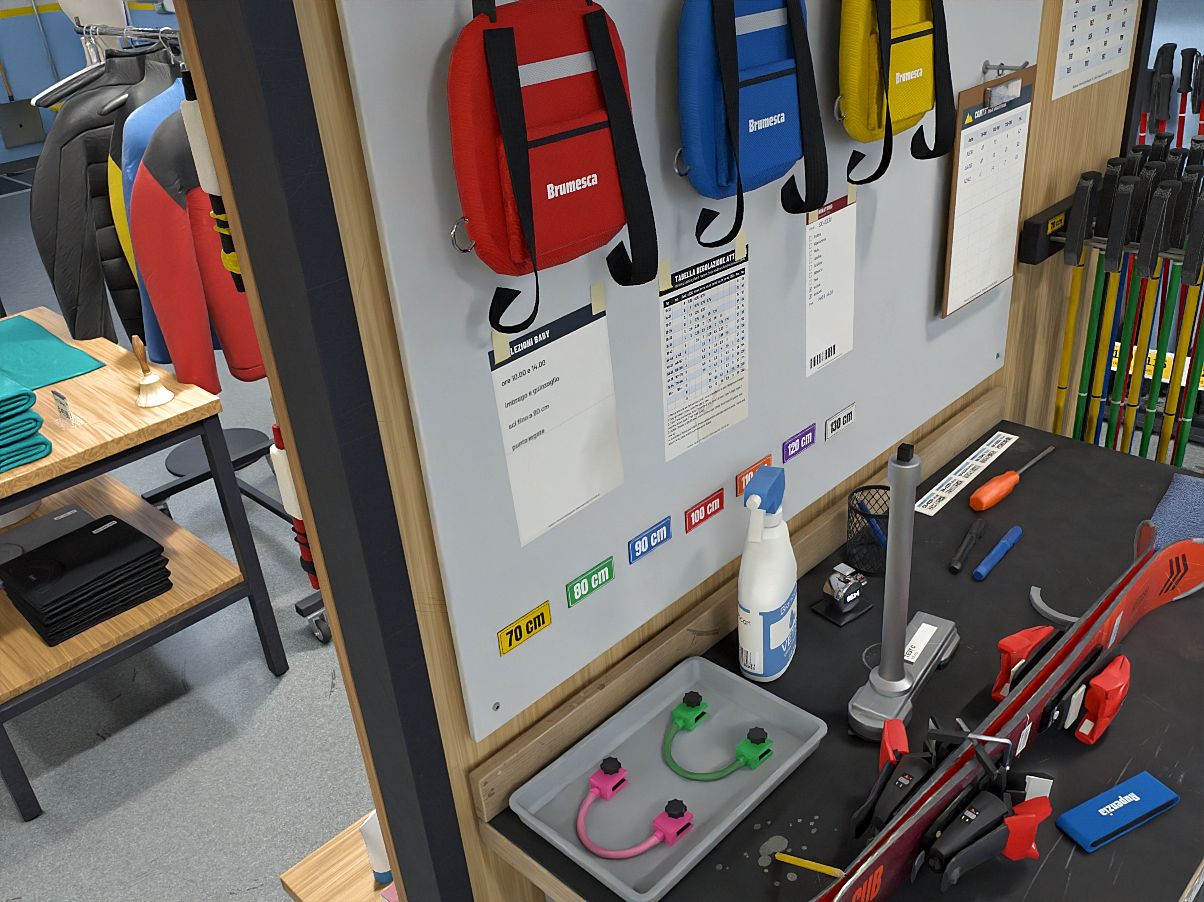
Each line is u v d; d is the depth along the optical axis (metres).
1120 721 1.165
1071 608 1.345
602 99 0.869
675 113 1.019
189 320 2.439
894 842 0.927
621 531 1.143
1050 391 2.017
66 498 3.063
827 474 1.433
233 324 2.520
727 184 0.996
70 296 2.775
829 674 1.272
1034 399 1.969
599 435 1.072
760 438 1.289
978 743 1.011
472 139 0.787
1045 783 1.020
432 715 1.034
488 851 1.177
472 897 1.161
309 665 2.806
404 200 0.827
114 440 2.267
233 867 2.228
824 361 1.344
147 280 2.412
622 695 1.222
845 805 1.093
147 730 2.631
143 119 2.443
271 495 3.648
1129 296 1.755
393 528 0.931
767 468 1.196
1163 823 1.040
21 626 2.510
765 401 1.273
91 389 2.519
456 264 0.881
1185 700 1.186
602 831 1.083
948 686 1.237
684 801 1.110
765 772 1.136
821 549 1.469
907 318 1.471
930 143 1.380
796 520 1.461
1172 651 1.259
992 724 1.061
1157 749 1.125
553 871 1.049
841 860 1.033
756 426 1.275
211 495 3.683
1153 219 1.559
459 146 0.788
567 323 0.994
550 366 0.994
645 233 0.910
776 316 1.239
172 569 2.678
